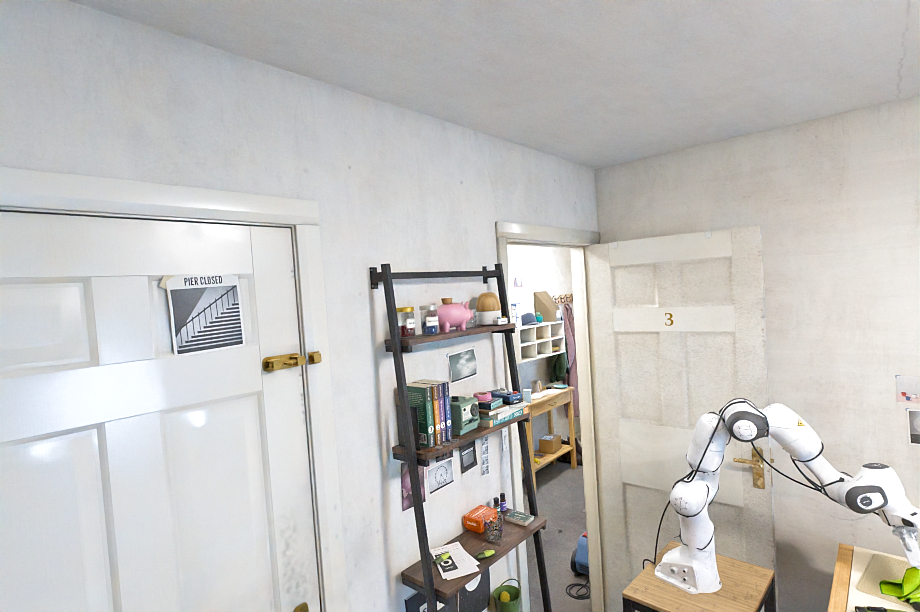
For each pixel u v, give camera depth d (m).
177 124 1.069
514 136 1.946
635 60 1.342
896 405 1.879
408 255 1.573
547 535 3.589
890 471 1.545
